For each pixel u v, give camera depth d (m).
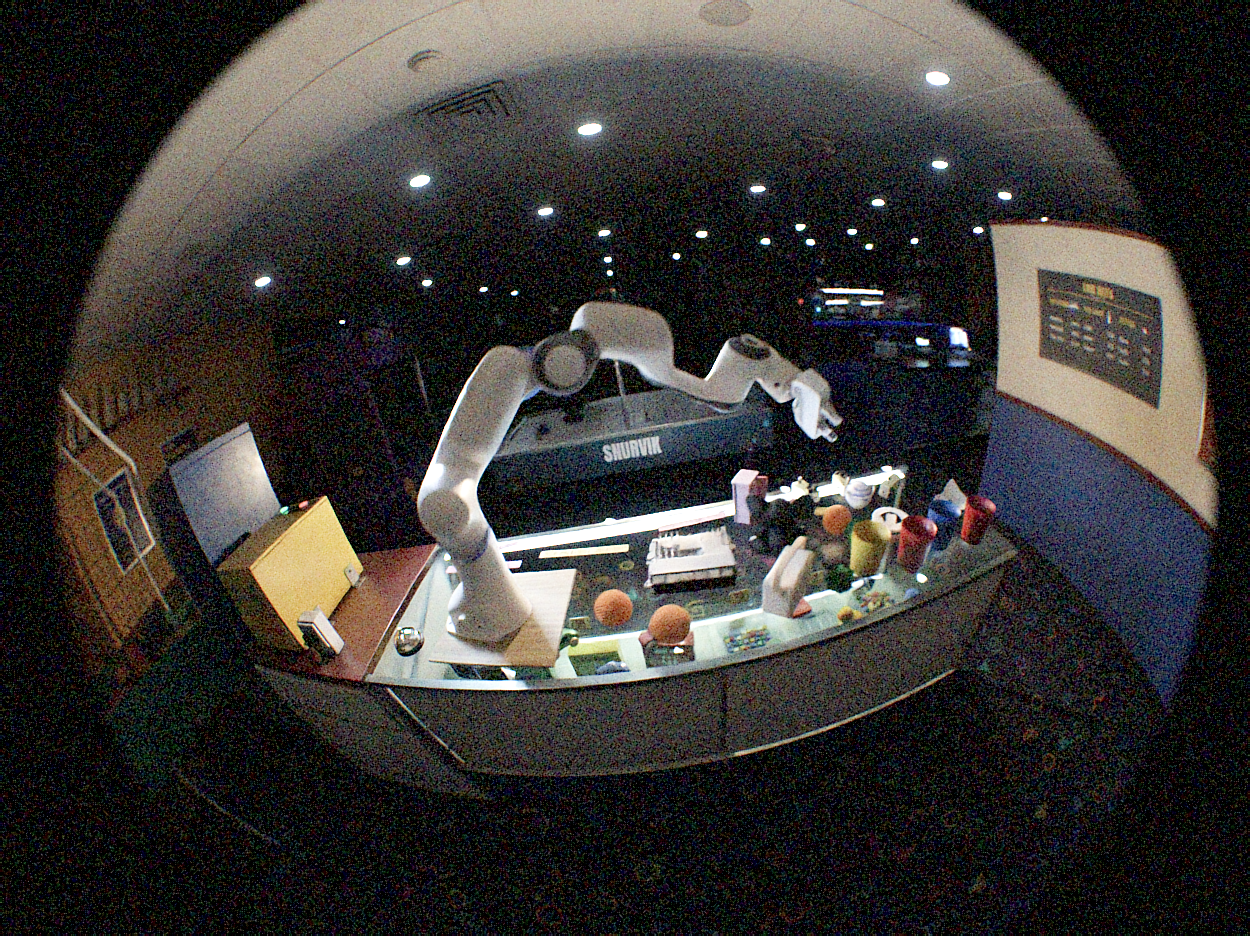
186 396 1.467
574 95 1.213
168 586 1.110
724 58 0.907
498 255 4.857
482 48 0.627
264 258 1.431
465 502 0.600
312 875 0.429
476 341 9.452
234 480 0.814
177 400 1.350
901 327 6.312
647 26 0.666
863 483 0.945
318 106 0.483
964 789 0.635
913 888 0.386
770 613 0.706
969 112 0.650
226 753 0.811
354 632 0.803
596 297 11.811
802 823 0.826
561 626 0.772
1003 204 1.781
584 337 0.602
